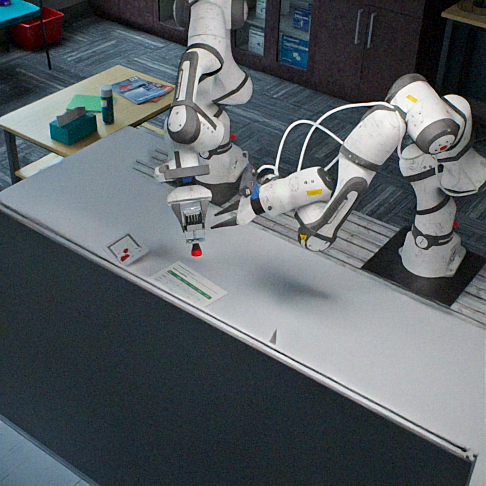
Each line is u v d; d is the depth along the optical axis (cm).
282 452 132.7
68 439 179.9
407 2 475.9
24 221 150.6
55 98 430.7
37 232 148.2
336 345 221.0
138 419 156.7
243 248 256.3
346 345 221.1
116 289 140.8
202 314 130.8
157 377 145.7
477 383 211.0
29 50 595.4
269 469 137.2
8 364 181.2
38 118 411.3
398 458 116.1
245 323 227.1
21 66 571.6
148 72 570.7
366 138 195.3
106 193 280.0
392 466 117.7
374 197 445.2
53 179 286.4
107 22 647.0
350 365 214.8
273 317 229.6
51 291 154.8
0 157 466.6
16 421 192.8
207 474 150.3
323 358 216.6
